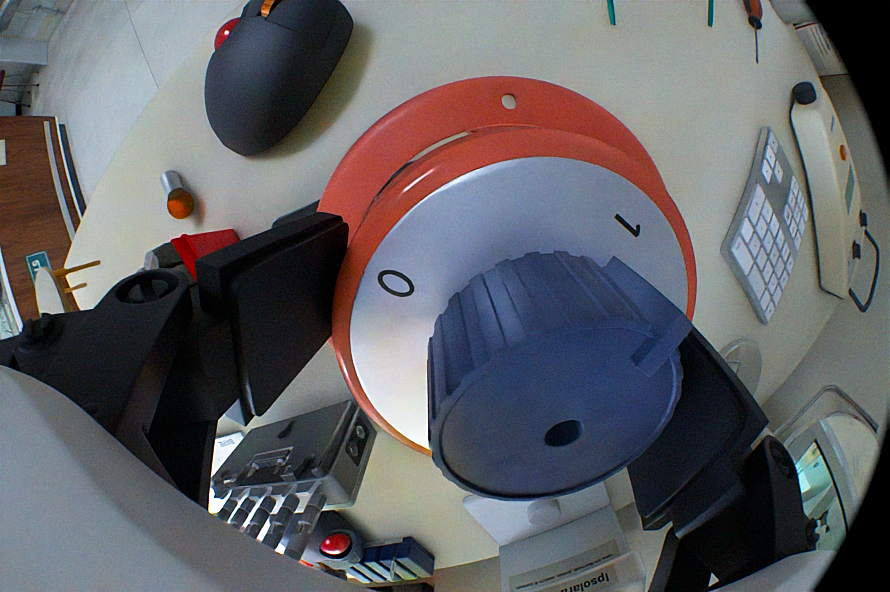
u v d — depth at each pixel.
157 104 0.189
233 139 0.169
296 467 0.158
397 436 0.086
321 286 0.065
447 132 0.075
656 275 0.053
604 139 0.067
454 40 0.149
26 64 0.765
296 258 0.051
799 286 0.126
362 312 0.068
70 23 0.763
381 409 0.081
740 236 0.133
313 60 0.140
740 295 0.153
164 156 0.202
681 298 0.054
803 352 0.137
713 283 0.159
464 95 0.070
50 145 0.886
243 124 0.154
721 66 0.099
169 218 0.218
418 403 0.078
